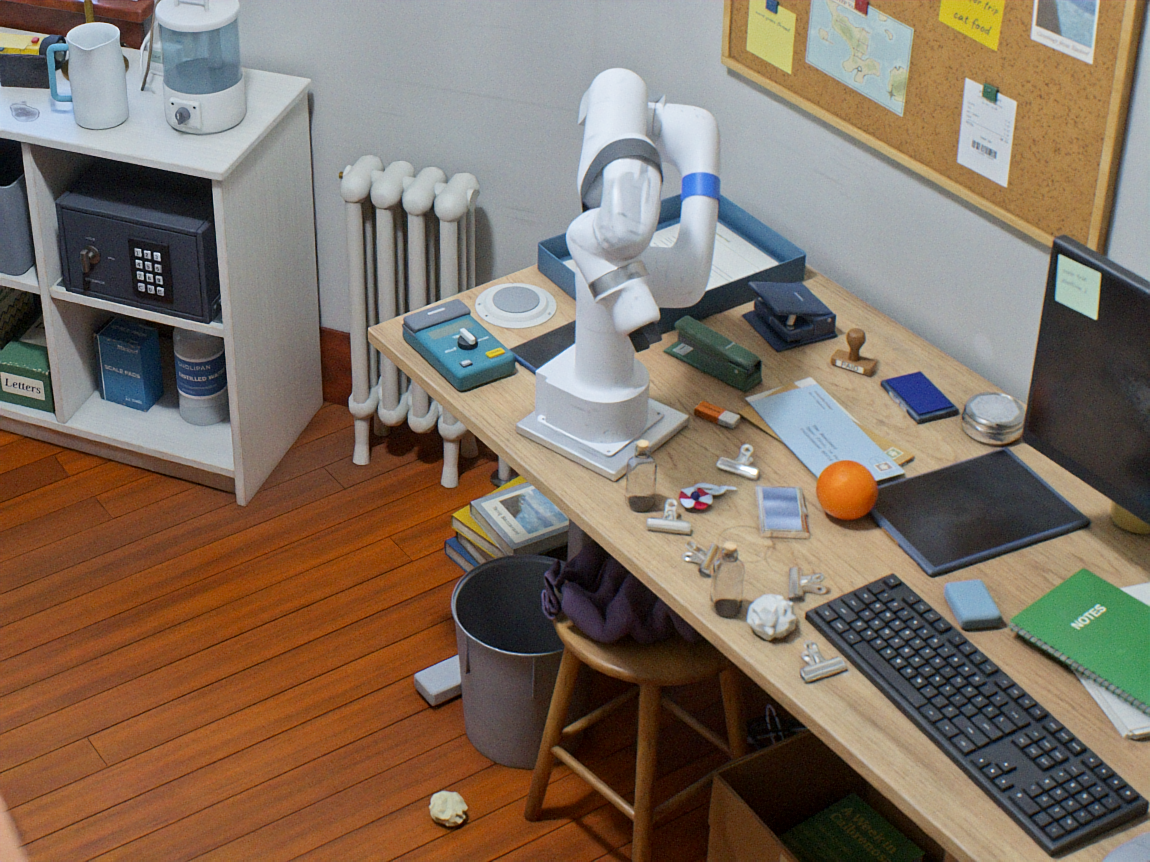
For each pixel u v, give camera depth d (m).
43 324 4.342
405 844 3.286
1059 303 2.488
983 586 2.554
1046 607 2.505
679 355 3.058
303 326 4.143
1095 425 2.490
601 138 2.716
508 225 3.907
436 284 3.943
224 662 3.685
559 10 3.638
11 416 4.270
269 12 3.950
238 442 3.977
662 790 3.326
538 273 3.295
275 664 3.668
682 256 2.751
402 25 3.815
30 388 4.234
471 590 3.437
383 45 3.857
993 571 2.606
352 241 3.881
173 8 3.728
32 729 3.588
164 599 3.844
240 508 4.050
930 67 2.879
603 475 2.847
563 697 3.150
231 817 3.372
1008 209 2.820
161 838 3.348
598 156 2.681
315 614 3.769
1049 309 2.506
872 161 3.066
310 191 4.053
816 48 3.083
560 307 3.209
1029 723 2.354
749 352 2.979
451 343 3.093
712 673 2.925
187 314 3.903
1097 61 2.602
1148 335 2.373
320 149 4.043
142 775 3.471
